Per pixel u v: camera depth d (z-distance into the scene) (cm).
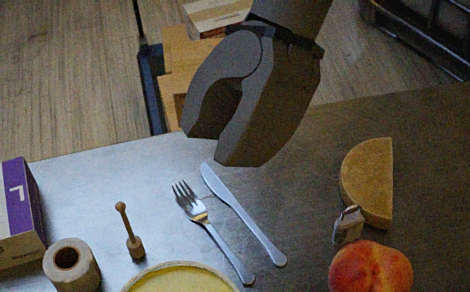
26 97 222.7
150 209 79.2
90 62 229.5
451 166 78.3
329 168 80.0
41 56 235.1
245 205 78.0
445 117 83.0
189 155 83.4
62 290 71.3
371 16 222.0
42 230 76.9
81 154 85.5
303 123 84.6
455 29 194.9
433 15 196.6
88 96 219.1
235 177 80.6
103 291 73.3
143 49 202.4
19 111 219.0
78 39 238.3
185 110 55.4
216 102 54.9
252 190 79.2
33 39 242.0
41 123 214.2
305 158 81.2
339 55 218.7
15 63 234.7
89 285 71.6
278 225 75.9
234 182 80.2
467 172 77.5
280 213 76.9
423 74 210.1
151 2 247.0
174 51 154.5
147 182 81.6
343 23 228.8
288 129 55.0
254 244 74.8
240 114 50.6
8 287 74.9
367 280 62.5
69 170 84.2
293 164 80.9
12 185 75.4
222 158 53.3
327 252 73.2
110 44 234.2
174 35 184.0
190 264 55.2
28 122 215.3
